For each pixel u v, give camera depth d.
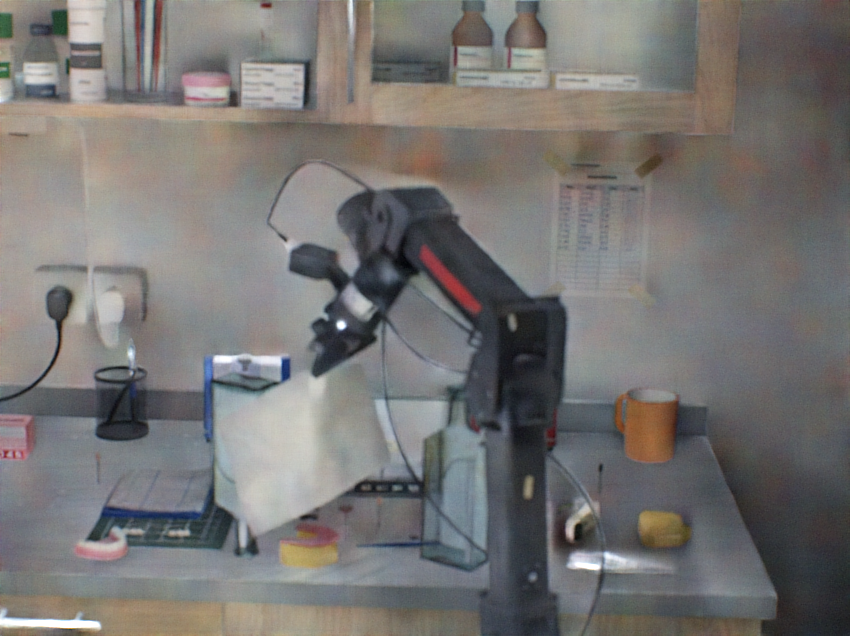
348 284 1.827
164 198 2.468
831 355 2.501
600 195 2.449
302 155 2.446
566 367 2.517
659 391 2.432
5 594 1.981
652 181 2.442
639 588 1.939
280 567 1.977
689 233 2.460
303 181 2.456
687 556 2.041
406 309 2.500
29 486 2.231
